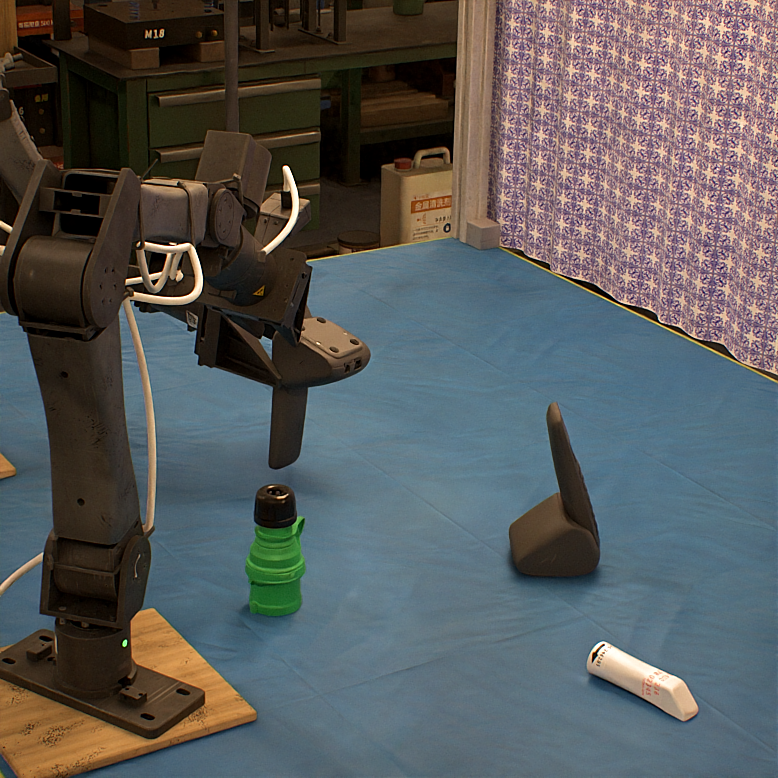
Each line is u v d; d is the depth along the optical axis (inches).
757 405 88.43
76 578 60.90
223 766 59.55
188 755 60.08
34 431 83.64
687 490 79.49
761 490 79.67
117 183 56.40
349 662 65.69
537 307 100.46
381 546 74.01
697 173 94.47
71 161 179.85
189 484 78.90
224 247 66.90
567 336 96.45
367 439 83.68
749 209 91.41
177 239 62.45
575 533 70.95
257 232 72.31
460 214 110.33
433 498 78.18
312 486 79.00
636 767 60.04
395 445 83.14
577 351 94.48
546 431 84.98
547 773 59.61
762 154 89.77
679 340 96.29
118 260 56.73
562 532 70.95
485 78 107.34
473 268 106.32
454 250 109.30
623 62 97.87
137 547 61.20
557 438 70.07
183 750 60.34
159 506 76.88
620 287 101.29
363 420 85.67
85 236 58.21
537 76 104.55
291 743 60.86
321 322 77.47
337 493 78.42
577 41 100.57
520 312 99.67
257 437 83.60
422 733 61.59
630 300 101.08
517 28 105.24
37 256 55.62
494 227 109.34
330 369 75.16
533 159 106.36
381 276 104.64
